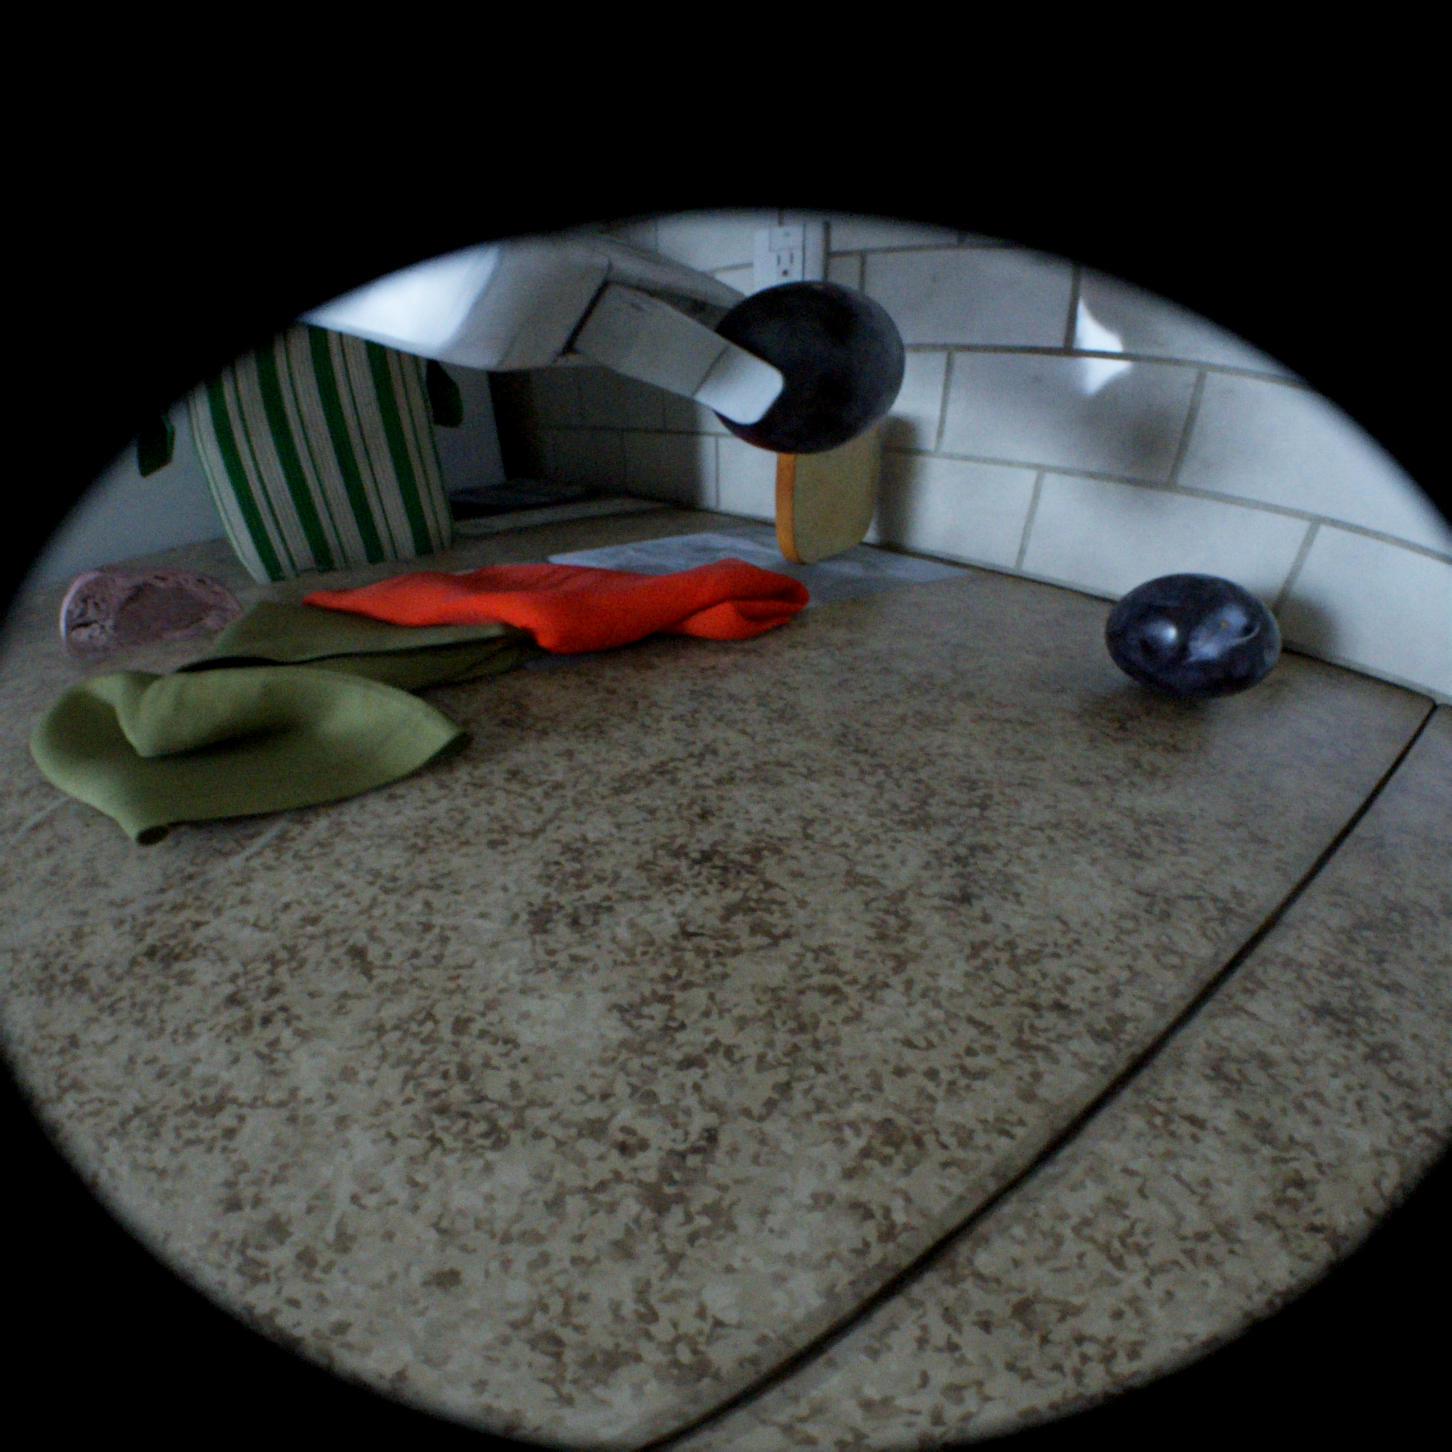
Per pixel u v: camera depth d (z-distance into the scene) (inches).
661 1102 4.68
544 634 10.35
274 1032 5.08
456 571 16.79
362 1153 4.27
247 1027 5.11
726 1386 3.18
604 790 8.05
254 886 6.56
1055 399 13.17
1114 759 8.74
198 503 22.99
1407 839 7.29
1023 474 14.74
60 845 7.10
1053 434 13.68
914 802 7.86
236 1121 4.40
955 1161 4.30
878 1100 4.70
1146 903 6.41
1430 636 10.43
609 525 21.48
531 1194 4.10
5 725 10.05
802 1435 2.91
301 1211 3.89
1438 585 9.83
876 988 5.55
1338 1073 4.72
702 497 23.41
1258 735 9.42
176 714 7.77
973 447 15.23
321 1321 3.29
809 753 8.81
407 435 15.82
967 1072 4.88
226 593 13.31
